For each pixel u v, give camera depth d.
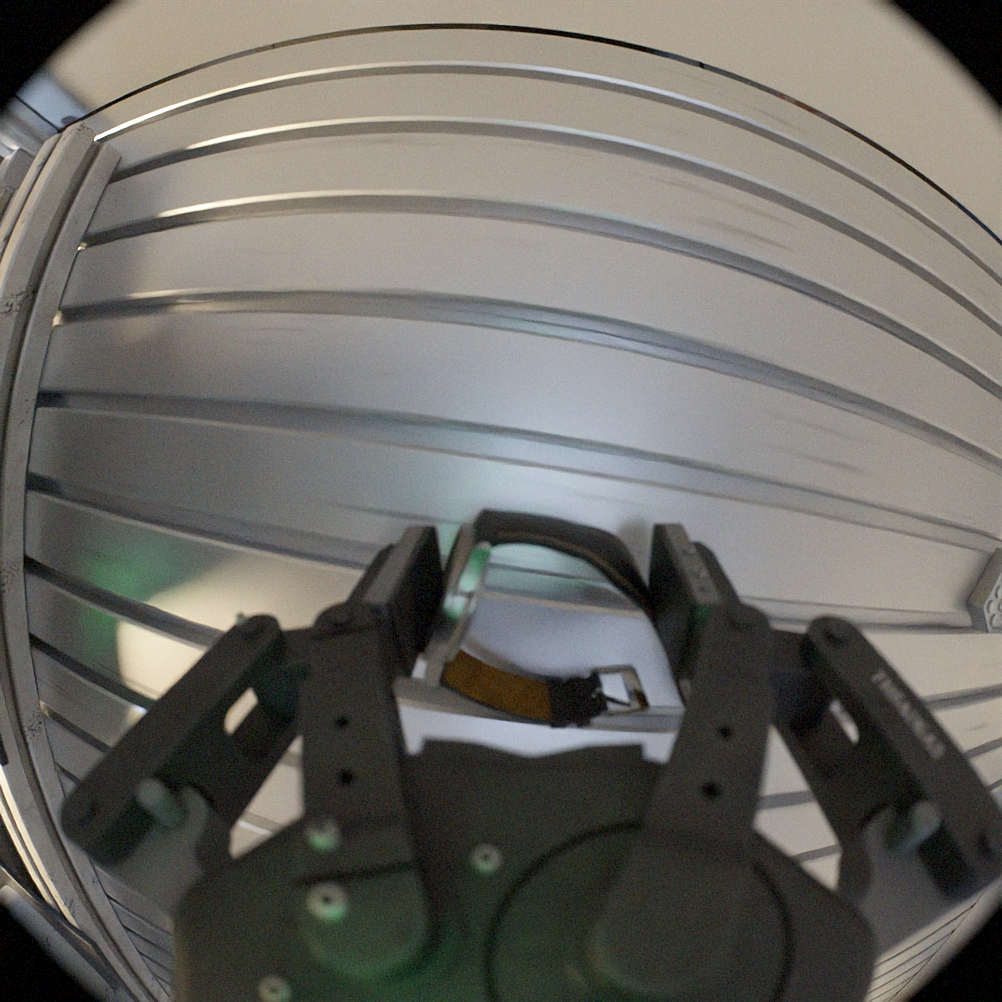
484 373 0.135
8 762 0.099
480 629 0.137
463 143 0.132
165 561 0.137
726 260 0.141
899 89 0.087
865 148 0.130
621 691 0.137
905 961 0.149
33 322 0.120
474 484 0.136
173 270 0.134
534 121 0.132
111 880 0.143
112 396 0.147
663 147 0.132
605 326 0.139
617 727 0.139
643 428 0.135
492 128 0.137
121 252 0.134
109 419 0.136
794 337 0.134
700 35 0.113
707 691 0.053
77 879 0.127
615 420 0.135
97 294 0.134
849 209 0.132
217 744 0.059
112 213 0.133
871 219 0.132
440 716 0.138
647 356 0.134
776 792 0.138
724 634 0.069
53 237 0.117
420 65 0.133
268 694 0.077
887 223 0.132
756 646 0.065
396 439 0.147
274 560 0.137
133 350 0.135
